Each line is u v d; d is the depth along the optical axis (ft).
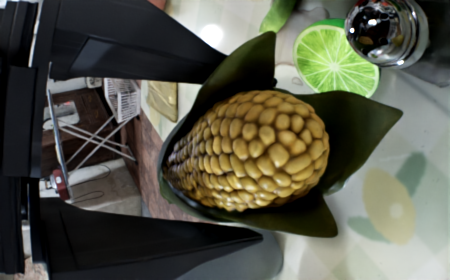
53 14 0.231
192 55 0.312
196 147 0.329
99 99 13.792
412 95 0.514
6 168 0.226
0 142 0.235
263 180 0.272
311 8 0.657
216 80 0.308
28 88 0.231
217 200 0.332
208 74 0.354
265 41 0.292
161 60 0.312
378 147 0.608
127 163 13.420
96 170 13.121
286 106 0.270
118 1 0.262
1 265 0.239
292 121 0.265
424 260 0.554
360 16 0.289
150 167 10.551
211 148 0.306
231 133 0.283
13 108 0.225
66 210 0.441
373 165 0.629
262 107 0.277
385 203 0.620
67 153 12.018
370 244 0.676
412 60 0.312
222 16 0.946
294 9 0.696
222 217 0.343
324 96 0.318
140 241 0.344
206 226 0.412
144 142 10.454
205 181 0.322
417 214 0.555
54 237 0.335
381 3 0.277
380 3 0.277
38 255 0.382
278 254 0.969
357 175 0.672
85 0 0.245
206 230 0.396
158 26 0.288
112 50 0.287
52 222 0.388
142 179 11.851
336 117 0.315
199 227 0.407
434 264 0.533
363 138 0.286
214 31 1.005
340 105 0.306
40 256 0.384
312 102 0.333
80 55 0.314
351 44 0.318
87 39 0.260
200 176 0.332
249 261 0.900
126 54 0.299
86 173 12.872
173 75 0.381
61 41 0.273
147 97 1.602
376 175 0.627
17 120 0.228
